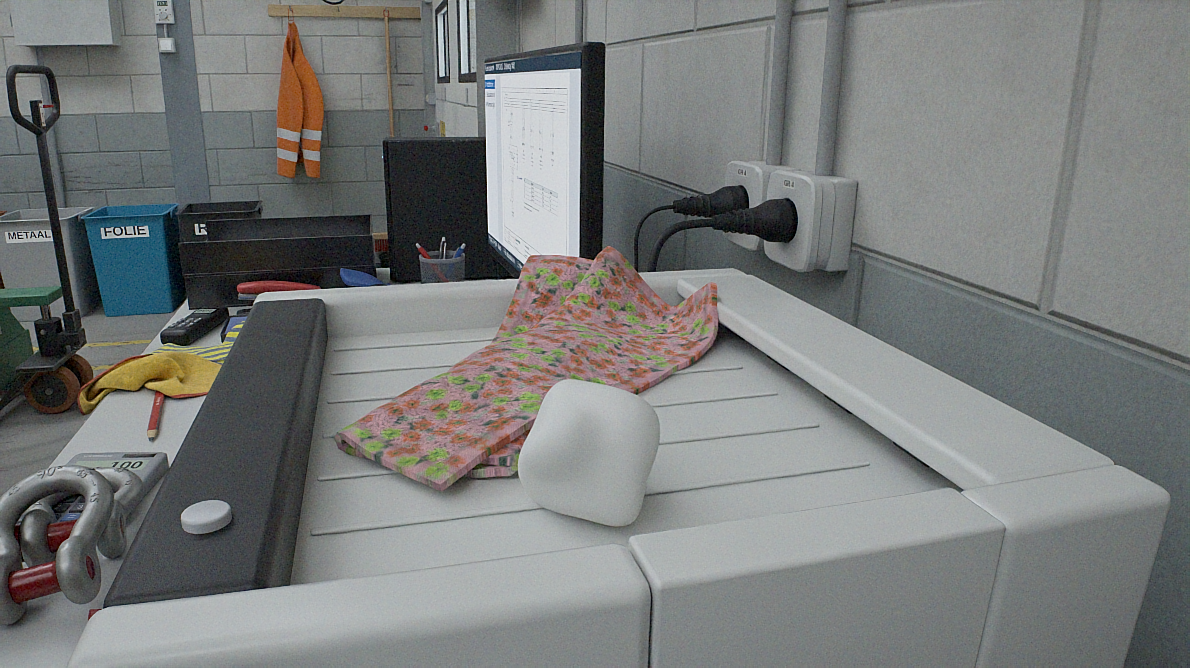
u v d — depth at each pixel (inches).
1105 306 17.21
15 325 112.16
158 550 9.56
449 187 61.84
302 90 163.10
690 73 39.28
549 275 23.15
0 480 88.91
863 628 10.25
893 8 23.64
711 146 37.47
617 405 11.85
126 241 150.37
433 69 166.79
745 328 19.67
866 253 26.02
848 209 26.30
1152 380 16.13
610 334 20.87
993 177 20.26
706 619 9.46
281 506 10.86
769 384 18.71
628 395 12.14
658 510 13.05
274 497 10.95
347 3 164.80
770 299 21.71
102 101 157.41
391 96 170.53
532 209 40.54
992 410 14.28
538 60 37.18
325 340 20.63
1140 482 11.57
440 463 13.56
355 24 166.44
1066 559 10.99
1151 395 16.17
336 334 21.75
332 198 175.59
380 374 18.99
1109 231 16.97
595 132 31.80
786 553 9.78
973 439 13.06
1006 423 13.71
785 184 27.40
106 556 25.31
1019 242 19.56
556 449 11.33
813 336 18.50
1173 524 15.79
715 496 13.53
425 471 13.39
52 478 25.13
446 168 61.36
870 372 16.17
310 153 166.16
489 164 50.53
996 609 10.92
